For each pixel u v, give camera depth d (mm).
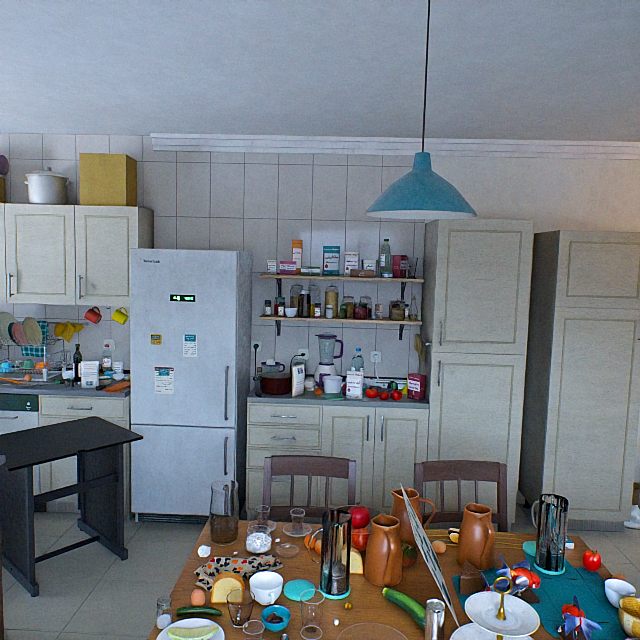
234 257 3584
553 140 4004
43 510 3969
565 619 1647
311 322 4285
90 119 3749
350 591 1844
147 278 3621
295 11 2022
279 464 2621
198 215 4243
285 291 4270
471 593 1833
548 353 3793
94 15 2102
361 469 3768
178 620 1674
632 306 3687
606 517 3830
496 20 2053
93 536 3606
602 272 3674
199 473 3732
